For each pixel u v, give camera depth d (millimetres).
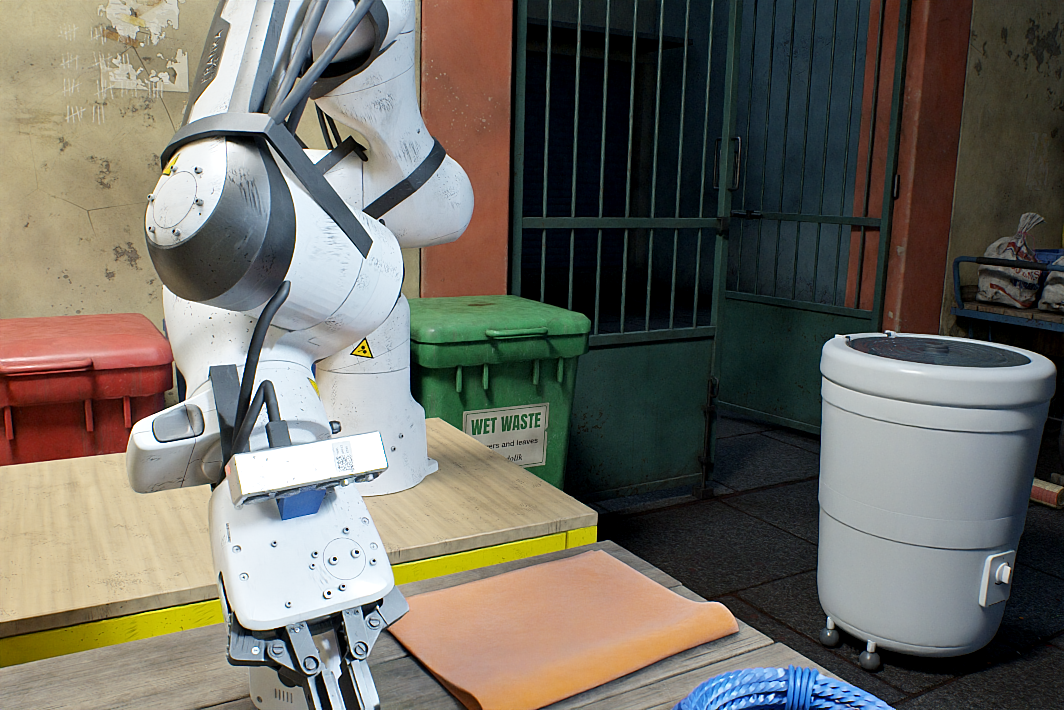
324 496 573
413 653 708
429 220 1003
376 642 731
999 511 2061
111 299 2241
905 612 2136
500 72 2673
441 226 1013
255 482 503
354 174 978
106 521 931
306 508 558
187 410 564
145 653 701
